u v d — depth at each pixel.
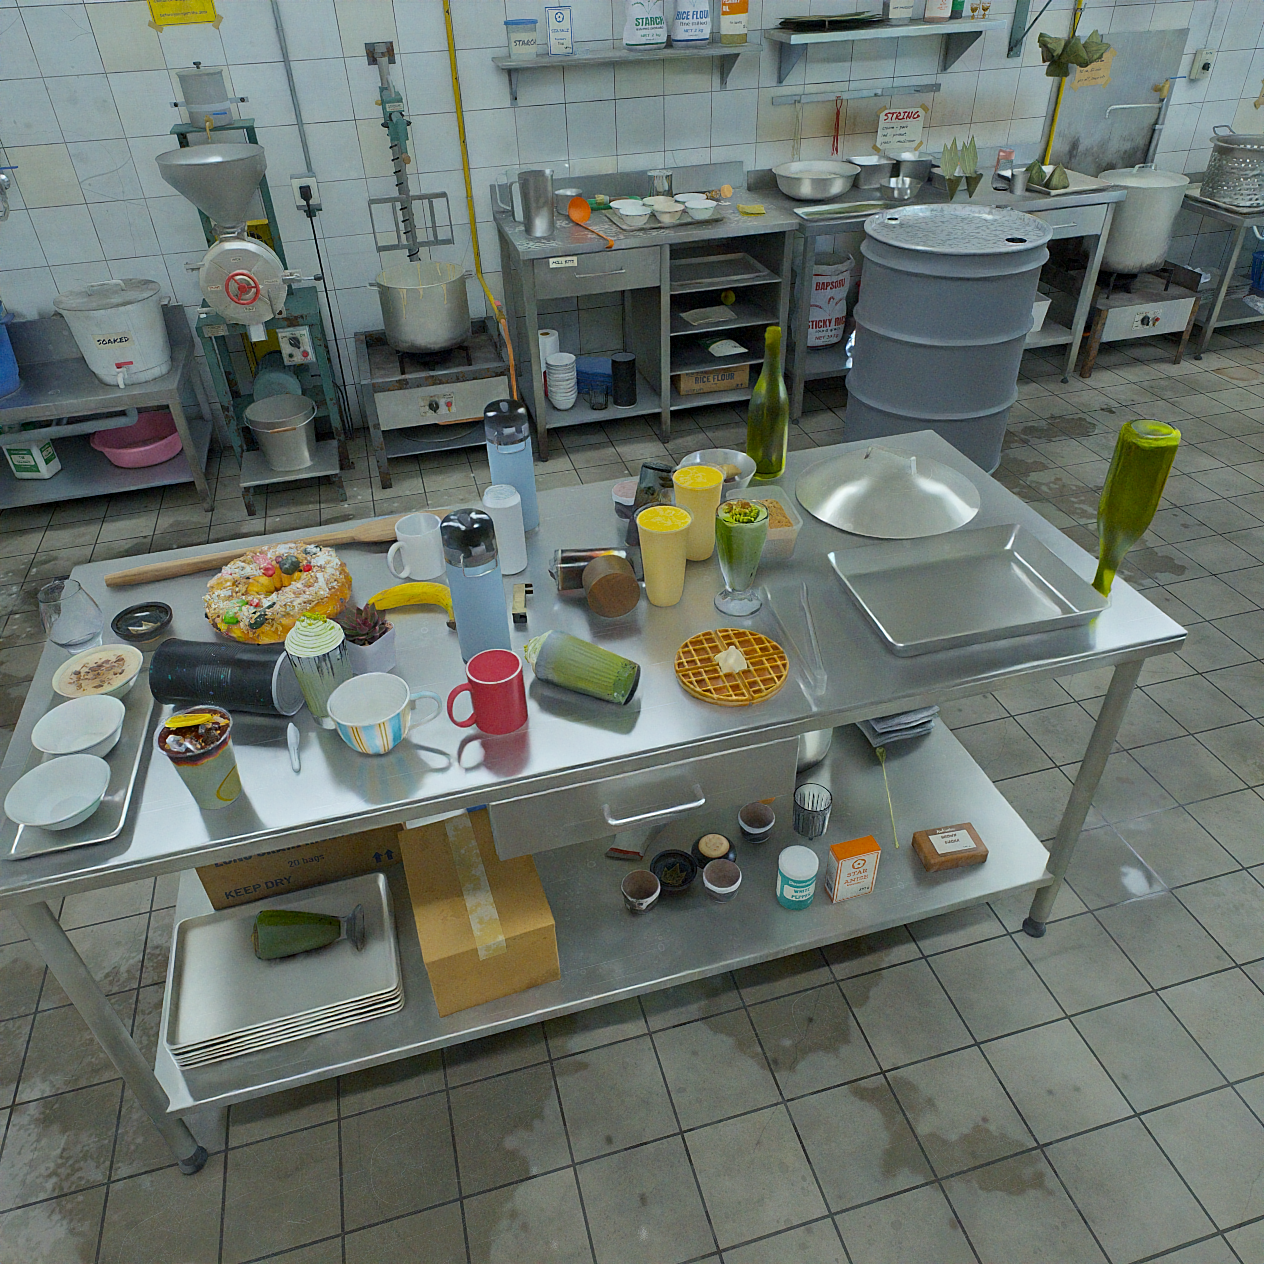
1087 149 4.362
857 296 4.484
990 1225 1.585
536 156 3.771
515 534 1.670
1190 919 2.045
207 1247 1.597
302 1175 1.685
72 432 3.391
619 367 3.795
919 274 3.178
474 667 1.357
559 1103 1.772
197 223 3.593
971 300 3.188
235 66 3.348
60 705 1.382
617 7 3.552
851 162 3.981
